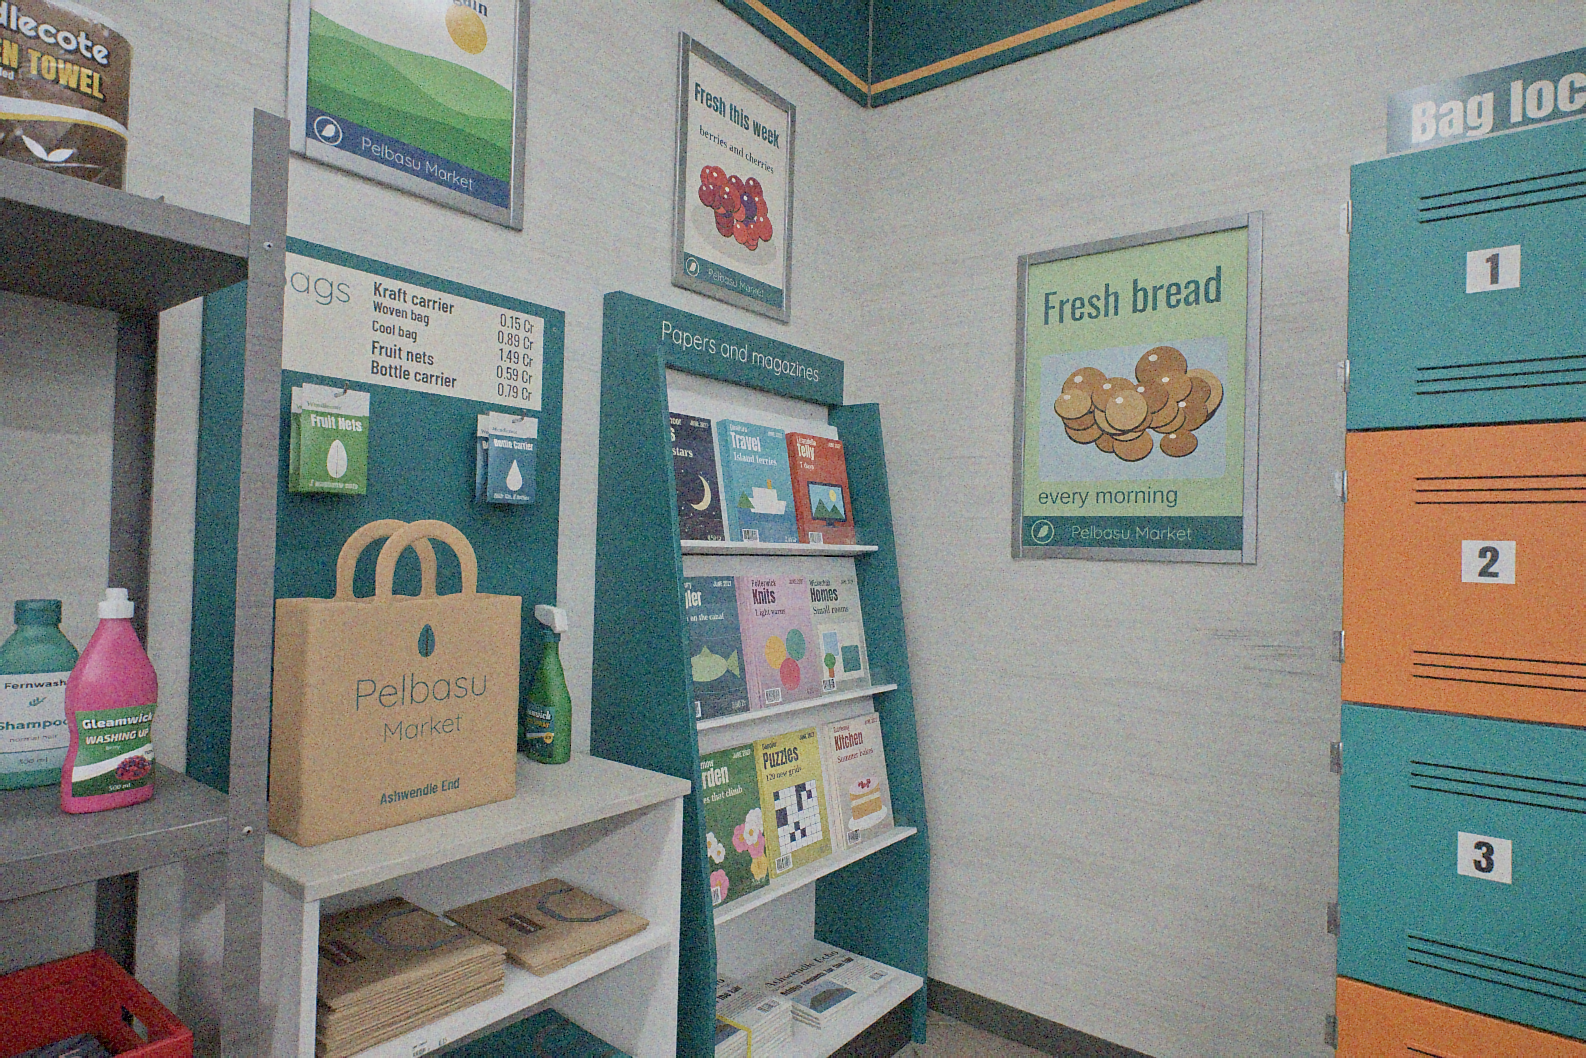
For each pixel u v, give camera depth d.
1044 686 2.173
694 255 1.992
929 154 2.410
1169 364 2.014
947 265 2.367
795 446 2.152
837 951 2.232
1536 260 1.264
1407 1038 1.329
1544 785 1.243
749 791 1.814
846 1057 1.956
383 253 1.437
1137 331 2.059
